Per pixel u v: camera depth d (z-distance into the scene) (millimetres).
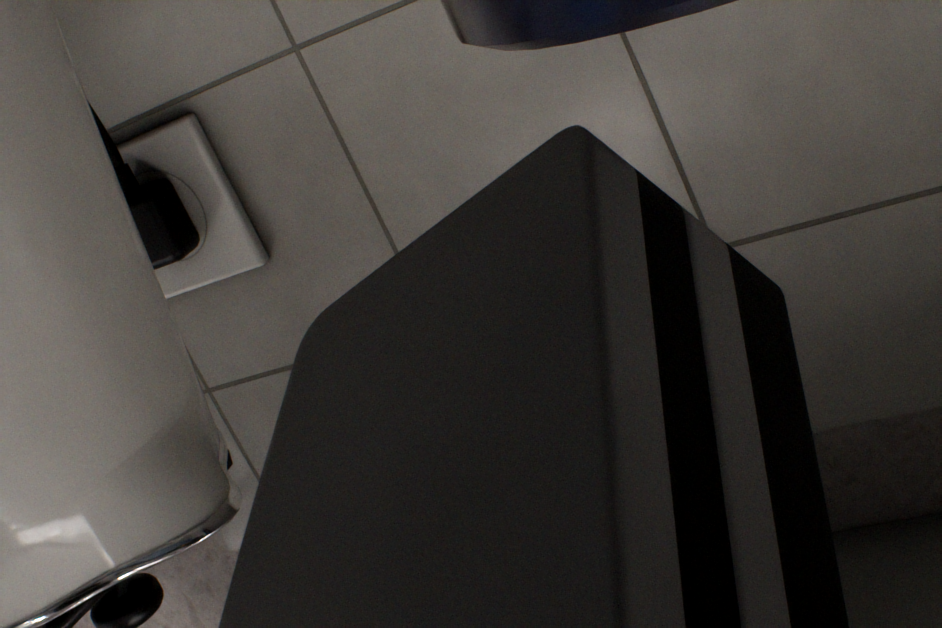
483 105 638
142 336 382
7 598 364
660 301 57
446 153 656
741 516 52
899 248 611
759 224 626
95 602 384
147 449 375
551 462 50
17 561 361
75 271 359
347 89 654
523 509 50
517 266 59
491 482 53
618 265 56
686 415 54
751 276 66
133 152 699
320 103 663
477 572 50
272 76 663
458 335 60
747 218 626
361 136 665
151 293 396
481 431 55
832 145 596
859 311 632
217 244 712
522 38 110
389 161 667
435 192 668
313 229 701
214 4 652
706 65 596
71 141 366
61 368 356
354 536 58
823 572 55
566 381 52
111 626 416
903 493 685
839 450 684
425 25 626
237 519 821
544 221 60
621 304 54
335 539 59
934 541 661
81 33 683
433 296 64
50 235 352
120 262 379
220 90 676
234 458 797
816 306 638
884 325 632
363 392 64
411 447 58
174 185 702
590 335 53
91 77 695
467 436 55
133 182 690
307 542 61
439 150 656
